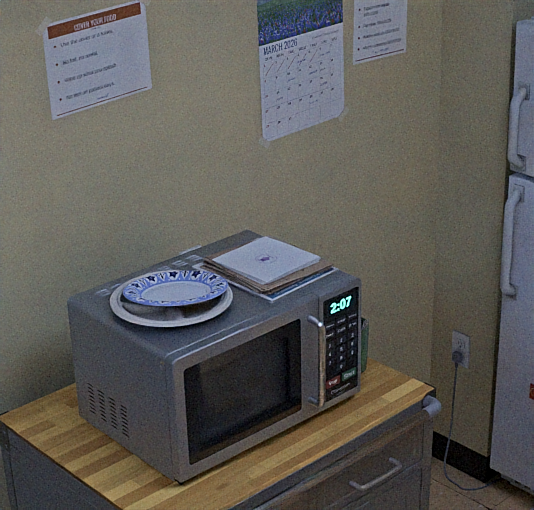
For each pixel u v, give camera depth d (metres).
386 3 3.347
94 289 2.649
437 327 3.933
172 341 2.433
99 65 2.759
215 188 3.118
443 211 3.760
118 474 2.559
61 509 2.667
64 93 2.717
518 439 3.755
